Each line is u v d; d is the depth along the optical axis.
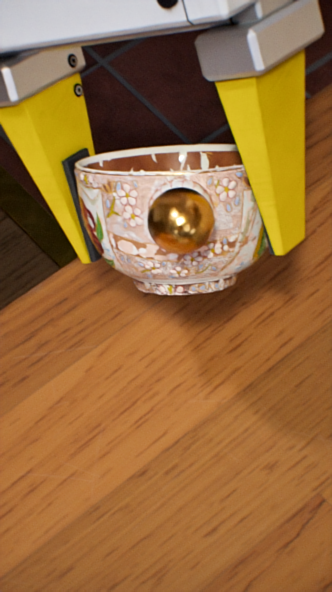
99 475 0.517
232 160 0.457
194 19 0.372
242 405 0.536
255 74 0.382
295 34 0.393
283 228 0.412
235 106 0.394
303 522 0.516
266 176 0.402
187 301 0.555
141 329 0.547
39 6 0.395
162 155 0.462
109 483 0.515
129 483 0.516
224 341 0.548
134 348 0.543
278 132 0.401
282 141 0.404
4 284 1.620
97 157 0.449
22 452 0.518
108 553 0.503
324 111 0.607
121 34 0.387
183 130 1.751
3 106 0.434
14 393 0.529
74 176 0.444
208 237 0.387
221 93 0.394
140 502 0.513
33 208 1.670
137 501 0.513
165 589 0.498
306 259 0.570
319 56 1.830
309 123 0.603
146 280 0.429
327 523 0.516
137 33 0.405
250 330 0.552
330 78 1.813
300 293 0.562
